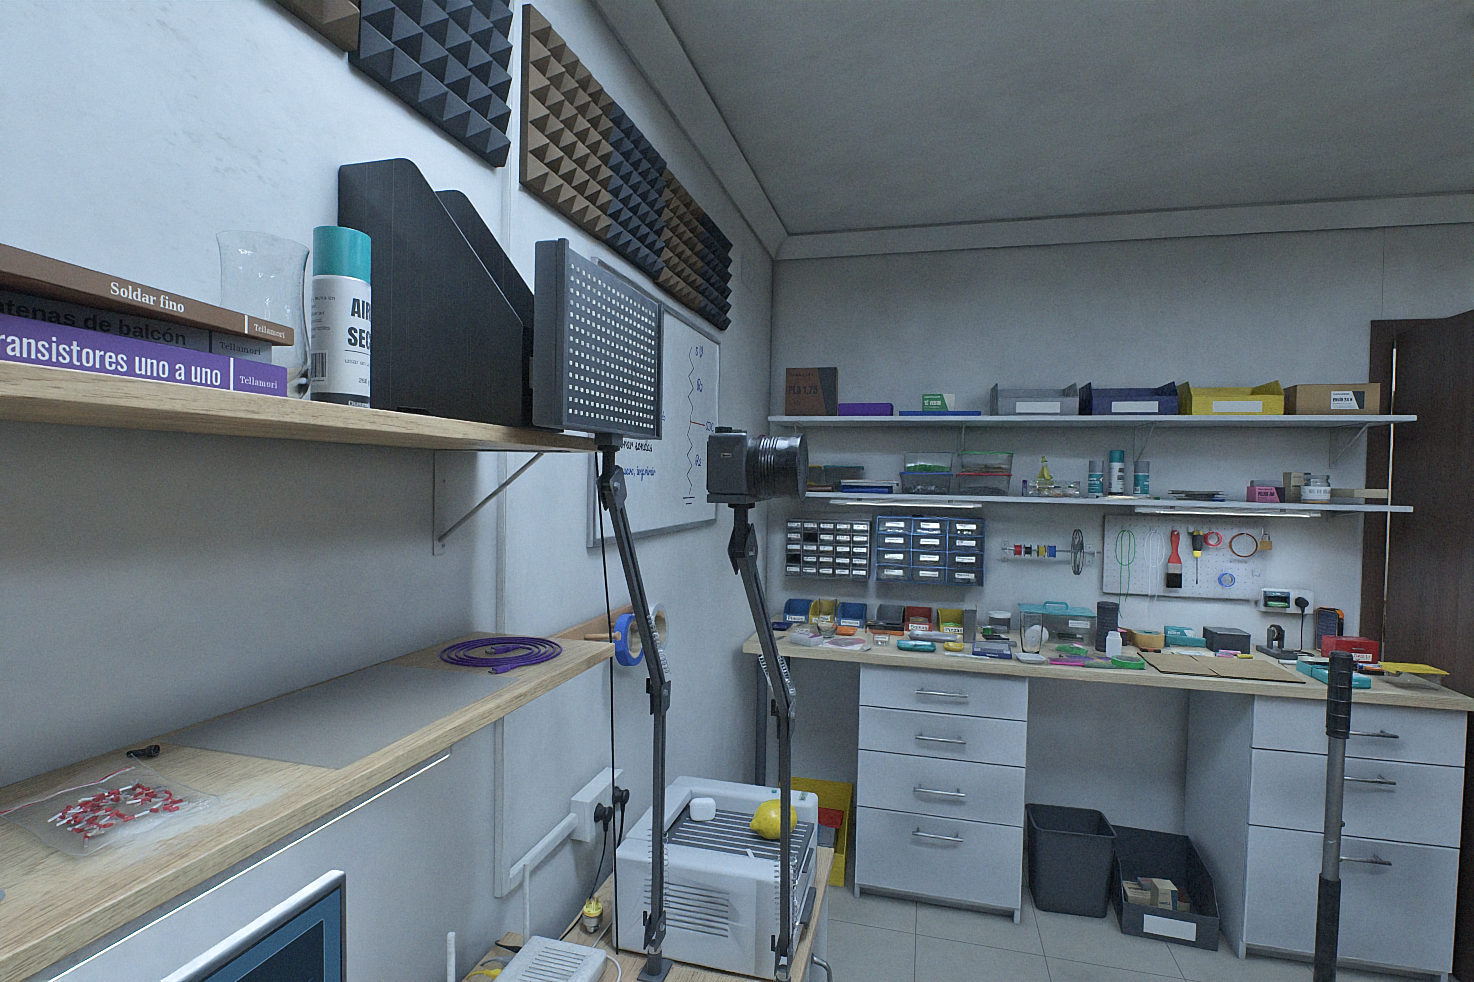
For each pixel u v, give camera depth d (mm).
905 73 1798
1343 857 2074
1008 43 1663
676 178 1919
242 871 496
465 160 1052
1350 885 2106
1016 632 2823
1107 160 2254
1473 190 2387
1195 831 2591
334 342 677
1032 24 1591
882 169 2362
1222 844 2356
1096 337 2782
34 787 530
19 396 348
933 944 2261
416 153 951
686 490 2038
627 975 1059
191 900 460
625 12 1507
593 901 1339
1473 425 2114
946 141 2156
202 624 682
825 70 1793
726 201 2389
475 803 1115
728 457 656
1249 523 2637
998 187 2484
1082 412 2706
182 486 660
